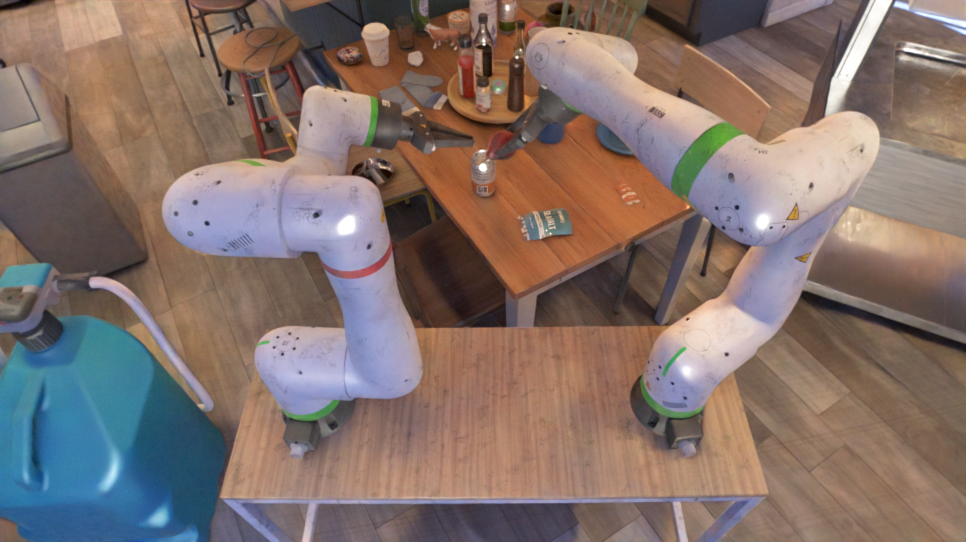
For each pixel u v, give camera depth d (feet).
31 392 4.391
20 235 6.930
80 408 4.476
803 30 11.753
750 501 3.784
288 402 3.619
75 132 6.959
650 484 3.736
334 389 3.461
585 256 4.804
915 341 7.031
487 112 5.932
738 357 3.514
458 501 3.772
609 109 2.961
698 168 2.583
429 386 4.213
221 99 10.525
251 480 3.794
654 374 3.638
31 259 8.135
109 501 4.505
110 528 4.912
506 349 4.399
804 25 11.881
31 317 4.259
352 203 2.419
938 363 6.830
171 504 5.062
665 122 2.710
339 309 7.493
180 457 5.282
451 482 3.768
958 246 7.505
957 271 7.240
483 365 4.315
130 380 4.785
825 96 6.104
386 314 2.991
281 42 7.535
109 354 4.770
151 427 4.841
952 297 6.985
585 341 4.432
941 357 6.881
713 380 3.461
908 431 6.302
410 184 6.807
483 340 4.454
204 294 7.684
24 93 6.247
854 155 2.609
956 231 5.716
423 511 5.875
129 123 10.129
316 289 7.706
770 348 7.013
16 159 6.321
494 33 6.781
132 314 7.496
